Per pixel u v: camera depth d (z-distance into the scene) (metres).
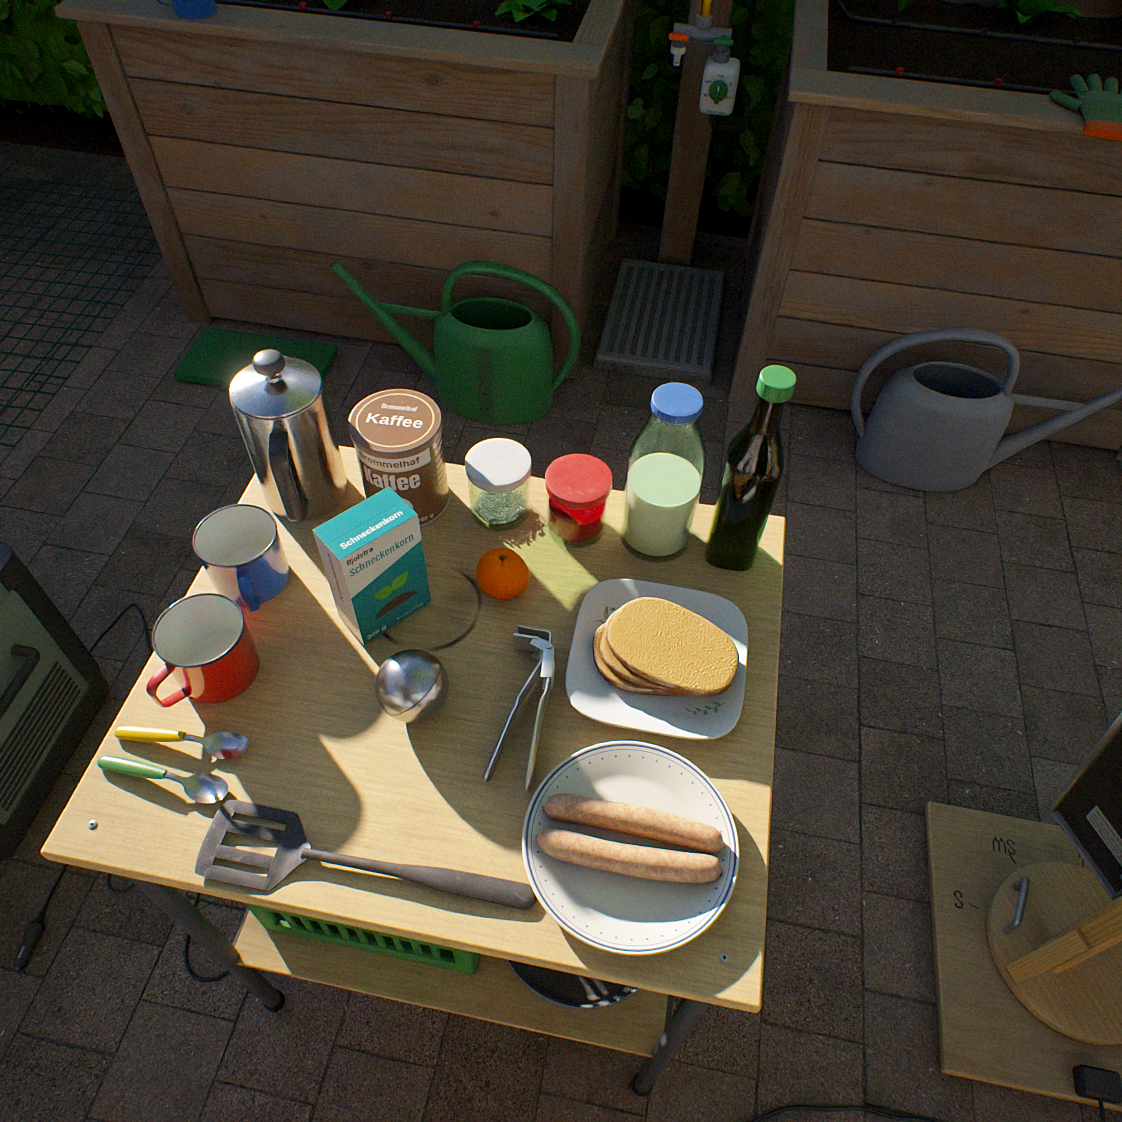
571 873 0.802
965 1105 1.347
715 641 0.916
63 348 2.384
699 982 0.754
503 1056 1.372
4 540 1.973
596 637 0.941
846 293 2.021
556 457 2.177
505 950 0.766
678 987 0.751
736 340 2.478
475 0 2.064
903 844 1.596
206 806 0.838
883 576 1.973
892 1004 1.432
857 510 2.094
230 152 2.046
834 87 1.687
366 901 0.788
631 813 0.809
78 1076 1.341
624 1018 1.164
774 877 1.554
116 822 0.827
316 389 0.953
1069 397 2.119
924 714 1.761
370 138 1.952
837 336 2.113
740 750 0.888
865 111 1.712
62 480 2.089
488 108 1.850
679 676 0.891
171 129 2.030
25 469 2.108
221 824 0.822
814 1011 1.422
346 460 1.123
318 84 1.881
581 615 0.964
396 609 0.951
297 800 0.844
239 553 1.019
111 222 2.762
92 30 1.872
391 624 0.963
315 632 0.962
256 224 2.186
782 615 1.901
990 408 1.949
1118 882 1.391
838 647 1.854
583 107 1.798
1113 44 2.006
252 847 0.815
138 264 2.625
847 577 1.969
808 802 1.641
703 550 1.047
